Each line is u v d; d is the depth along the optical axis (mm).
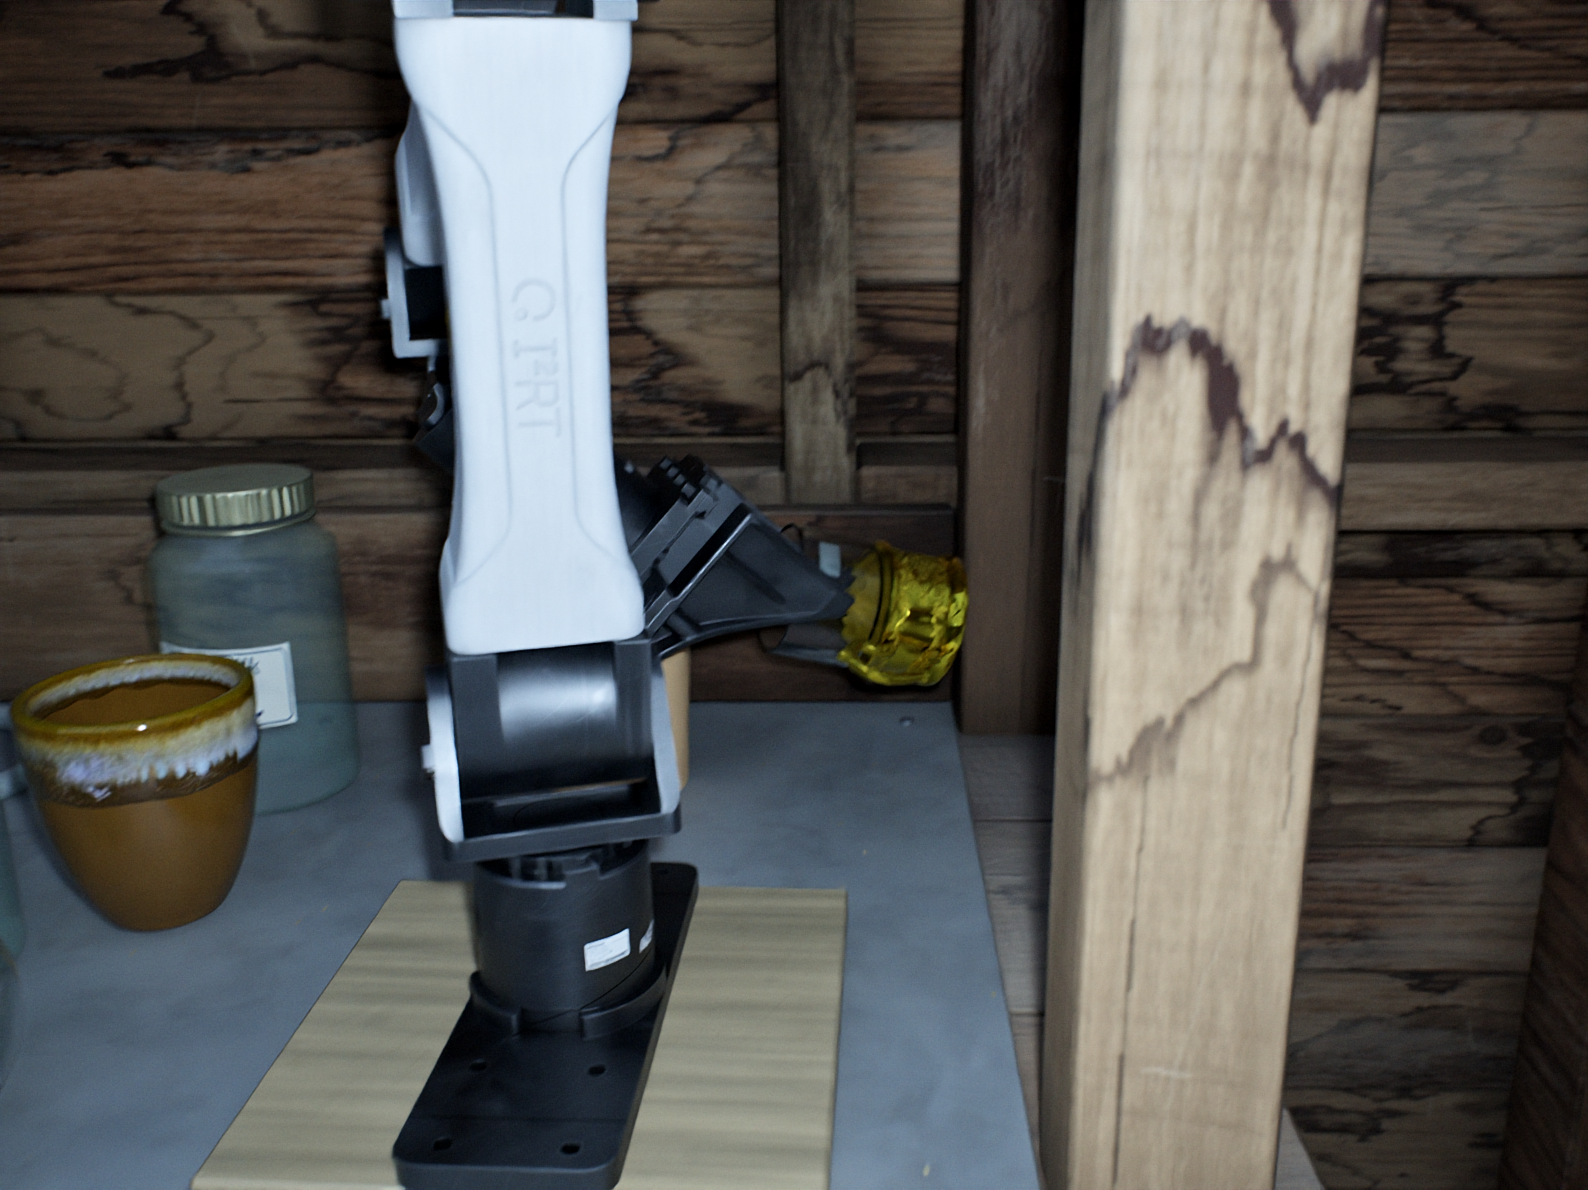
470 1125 452
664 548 668
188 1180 466
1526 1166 1031
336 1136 463
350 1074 495
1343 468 354
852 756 793
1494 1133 1072
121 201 914
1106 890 386
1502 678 970
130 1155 478
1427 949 1028
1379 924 1024
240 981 581
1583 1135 950
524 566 464
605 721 491
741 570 665
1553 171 875
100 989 576
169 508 696
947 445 917
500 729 481
